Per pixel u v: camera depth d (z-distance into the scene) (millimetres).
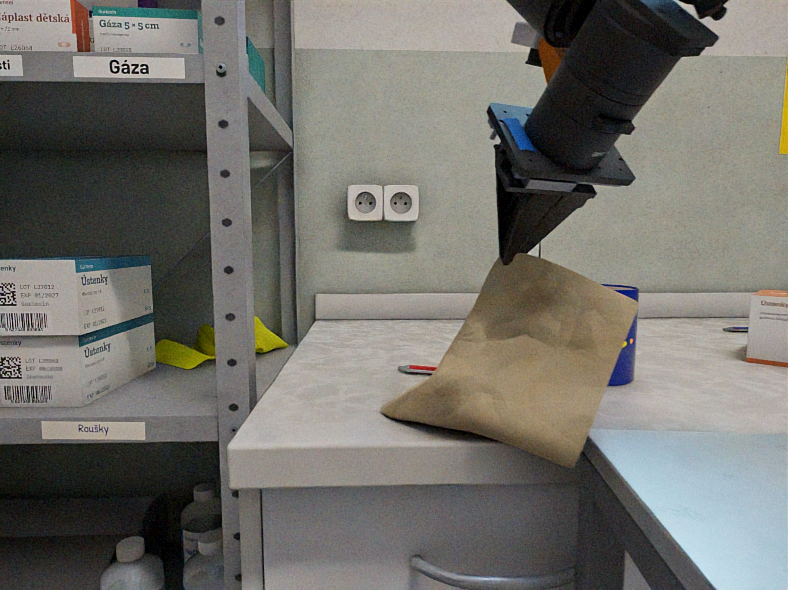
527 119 372
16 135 772
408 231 971
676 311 996
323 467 381
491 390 371
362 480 384
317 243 967
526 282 434
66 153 929
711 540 235
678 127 971
